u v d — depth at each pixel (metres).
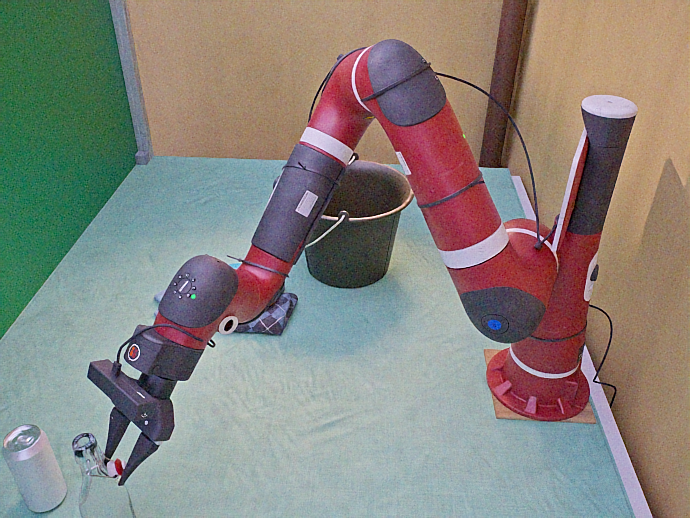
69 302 1.506
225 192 1.981
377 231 1.459
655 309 1.161
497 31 2.147
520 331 0.962
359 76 0.874
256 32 2.173
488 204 0.900
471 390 1.282
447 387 1.289
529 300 0.947
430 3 2.101
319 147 0.979
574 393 1.205
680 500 1.055
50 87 1.559
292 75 2.256
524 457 1.145
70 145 1.674
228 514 1.041
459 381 1.303
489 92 2.270
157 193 1.970
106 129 1.893
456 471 1.118
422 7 2.109
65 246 1.670
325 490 1.081
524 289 0.941
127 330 1.424
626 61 1.320
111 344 1.384
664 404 1.118
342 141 0.985
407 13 2.122
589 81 1.532
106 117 1.889
